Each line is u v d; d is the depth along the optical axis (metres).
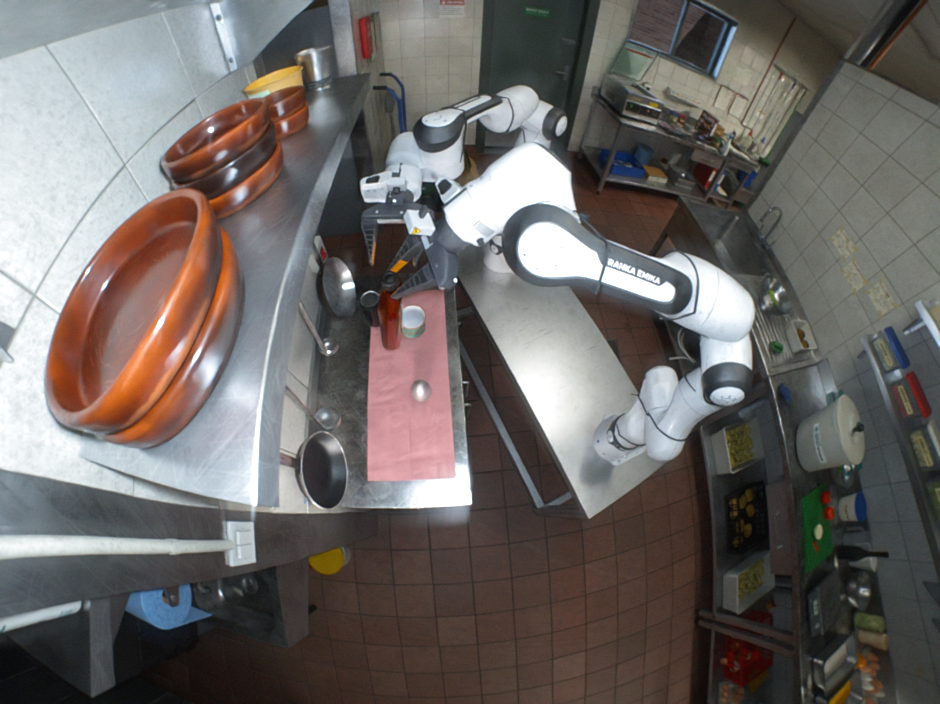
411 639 1.234
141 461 0.164
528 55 2.091
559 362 1.164
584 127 2.708
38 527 0.084
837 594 0.438
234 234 0.270
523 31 1.854
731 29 1.222
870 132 0.424
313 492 0.649
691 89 1.989
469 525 1.563
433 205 2.509
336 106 0.409
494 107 0.614
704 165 2.618
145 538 0.214
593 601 1.325
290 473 0.713
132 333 0.162
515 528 1.554
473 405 1.866
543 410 1.084
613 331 2.104
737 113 2.030
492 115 0.633
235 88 0.392
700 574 1.308
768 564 1.002
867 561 0.424
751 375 0.383
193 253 0.150
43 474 0.104
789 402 0.922
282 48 1.026
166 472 0.164
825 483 0.725
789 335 1.096
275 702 0.871
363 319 1.061
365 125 1.618
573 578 1.404
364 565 1.436
